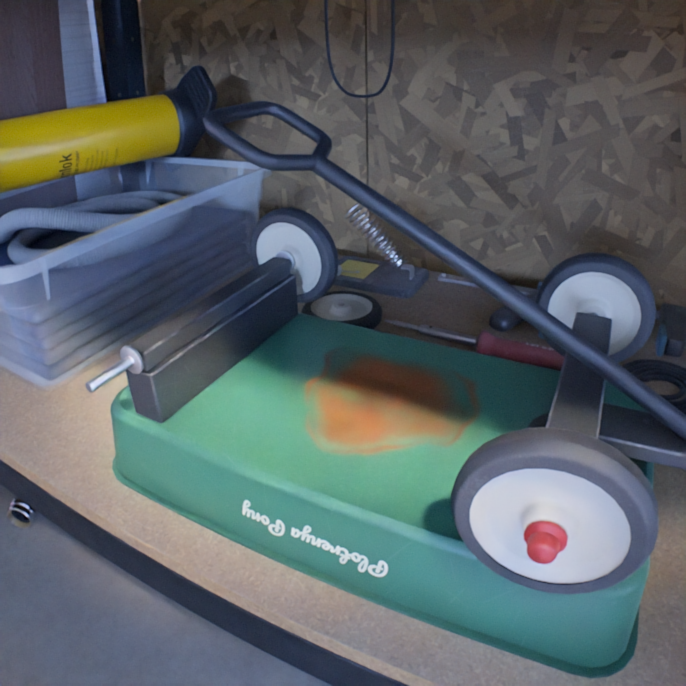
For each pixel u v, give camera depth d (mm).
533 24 684
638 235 722
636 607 264
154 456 401
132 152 824
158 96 858
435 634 306
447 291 762
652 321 401
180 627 503
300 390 438
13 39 763
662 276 725
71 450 469
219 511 383
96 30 1057
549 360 562
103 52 1071
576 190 744
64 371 575
